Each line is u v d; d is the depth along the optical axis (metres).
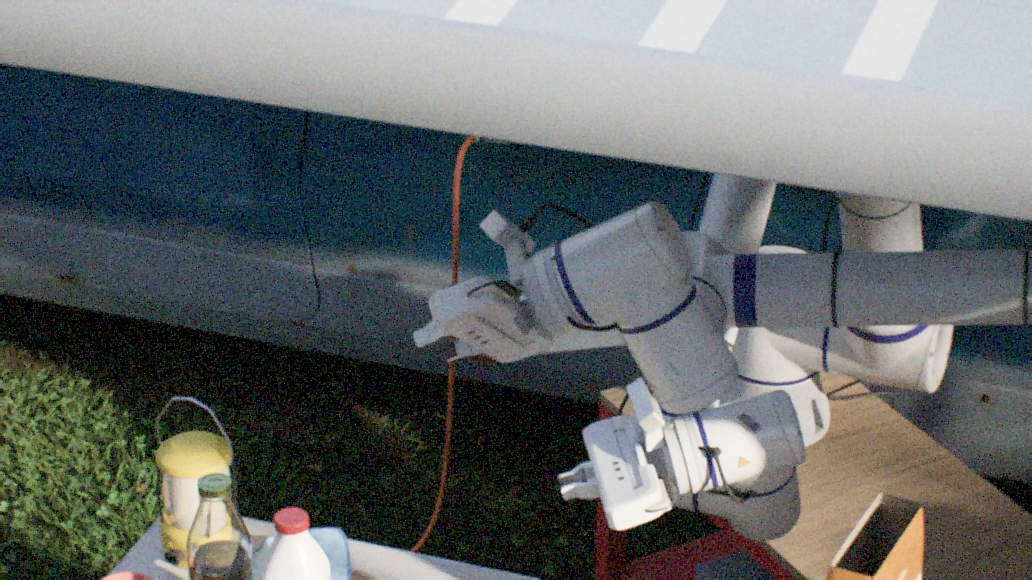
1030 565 3.610
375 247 4.530
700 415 3.058
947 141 1.761
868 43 1.852
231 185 4.581
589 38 1.868
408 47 1.878
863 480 3.813
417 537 4.561
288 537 2.951
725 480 3.024
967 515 3.727
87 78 4.577
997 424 4.265
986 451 4.309
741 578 4.012
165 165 4.612
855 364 3.778
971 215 4.082
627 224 2.632
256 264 4.643
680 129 1.830
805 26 1.879
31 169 4.719
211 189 4.596
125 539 4.552
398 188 4.450
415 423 4.921
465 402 4.994
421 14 1.910
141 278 4.765
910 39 1.856
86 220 4.733
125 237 4.720
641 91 1.827
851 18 1.889
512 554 4.513
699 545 4.273
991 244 4.096
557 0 1.927
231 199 4.590
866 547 2.964
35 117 4.663
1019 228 4.064
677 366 2.669
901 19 1.886
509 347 2.759
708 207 3.295
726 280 2.778
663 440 3.062
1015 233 4.071
